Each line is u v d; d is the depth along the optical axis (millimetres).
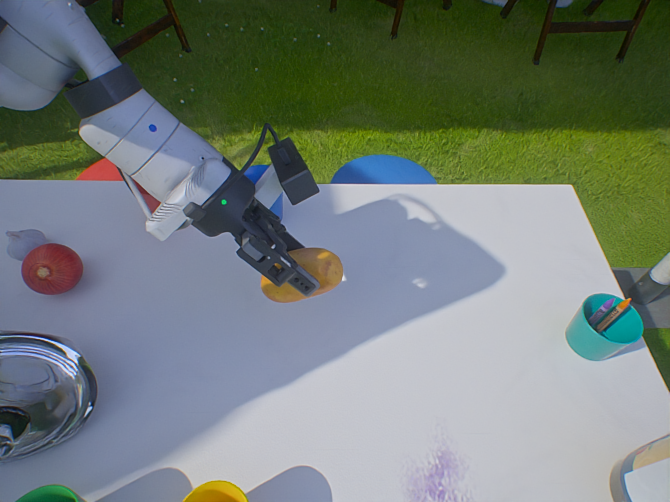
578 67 2018
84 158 1601
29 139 1654
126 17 2203
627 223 1473
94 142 394
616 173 1615
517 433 544
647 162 1633
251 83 1903
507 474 517
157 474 510
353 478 511
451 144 1694
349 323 626
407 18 2265
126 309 633
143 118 393
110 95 374
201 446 528
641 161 1656
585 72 2002
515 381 583
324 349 602
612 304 557
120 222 728
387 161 1180
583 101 1863
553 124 1777
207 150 431
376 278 673
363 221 741
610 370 595
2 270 668
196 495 432
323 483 507
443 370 589
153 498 495
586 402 569
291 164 441
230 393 565
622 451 536
